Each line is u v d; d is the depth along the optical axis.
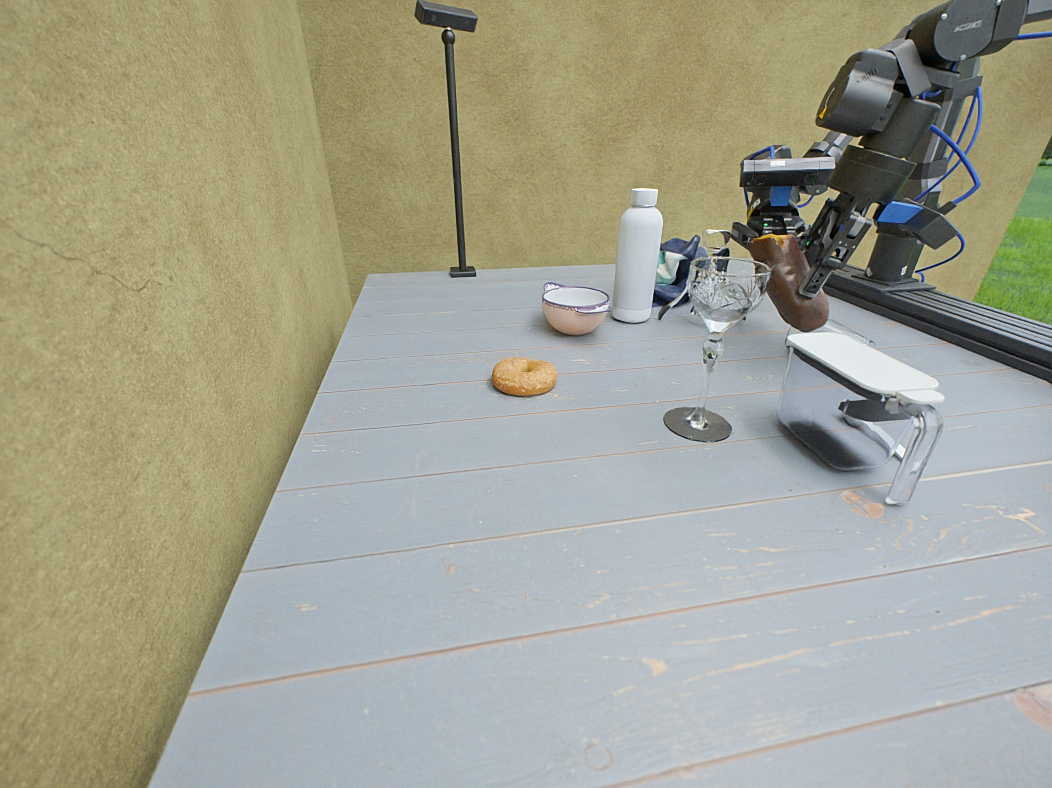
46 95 0.333
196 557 0.466
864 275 0.950
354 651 0.302
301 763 0.248
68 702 0.299
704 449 0.502
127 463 0.379
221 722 0.265
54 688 0.290
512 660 0.298
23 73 0.315
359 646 0.305
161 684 0.392
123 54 0.431
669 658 0.300
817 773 0.246
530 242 1.631
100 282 0.369
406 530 0.395
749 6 1.439
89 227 0.363
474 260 1.617
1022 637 0.314
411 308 0.906
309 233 1.085
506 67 1.374
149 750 0.370
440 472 0.464
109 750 0.329
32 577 0.283
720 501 0.430
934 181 0.826
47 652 0.288
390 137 1.392
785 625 0.321
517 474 0.462
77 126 0.361
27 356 0.295
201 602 0.467
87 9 0.387
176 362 0.466
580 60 1.407
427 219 1.522
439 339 0.768
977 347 0.731
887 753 0.254
